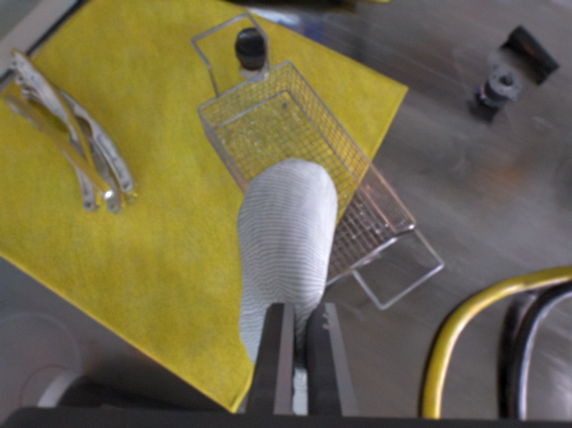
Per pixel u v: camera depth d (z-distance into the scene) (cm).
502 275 37.0
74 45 45.7
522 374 32.6
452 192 39.8
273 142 41.4
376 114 42.6
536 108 43.1
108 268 37.0
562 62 45.1
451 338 33.9
